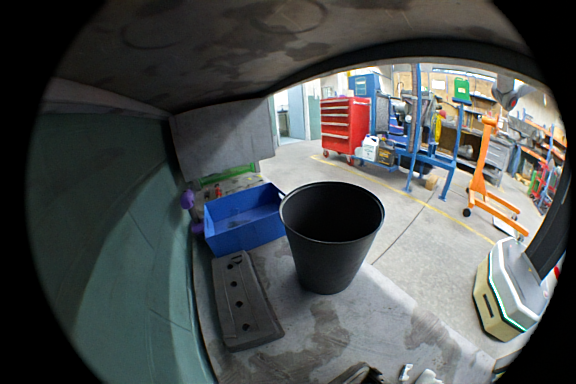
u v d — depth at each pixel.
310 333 0.311
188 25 0.084
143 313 0.140
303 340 0.293
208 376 0.155
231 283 0.430
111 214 0.167
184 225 0.682
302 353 0.257
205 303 0.381
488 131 0.548
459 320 0.250
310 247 0.287
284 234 0.678
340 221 0.521
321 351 0.258
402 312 0.308
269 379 0.184
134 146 0.312
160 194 0.485
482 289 0.246
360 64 0.259
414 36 0.117
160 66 0.152
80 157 0.076
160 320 0.177
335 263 0.297
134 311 0.119
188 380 0.094
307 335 0.306
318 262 0.307
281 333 0.310
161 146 0.580
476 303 0.257
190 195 0.589
